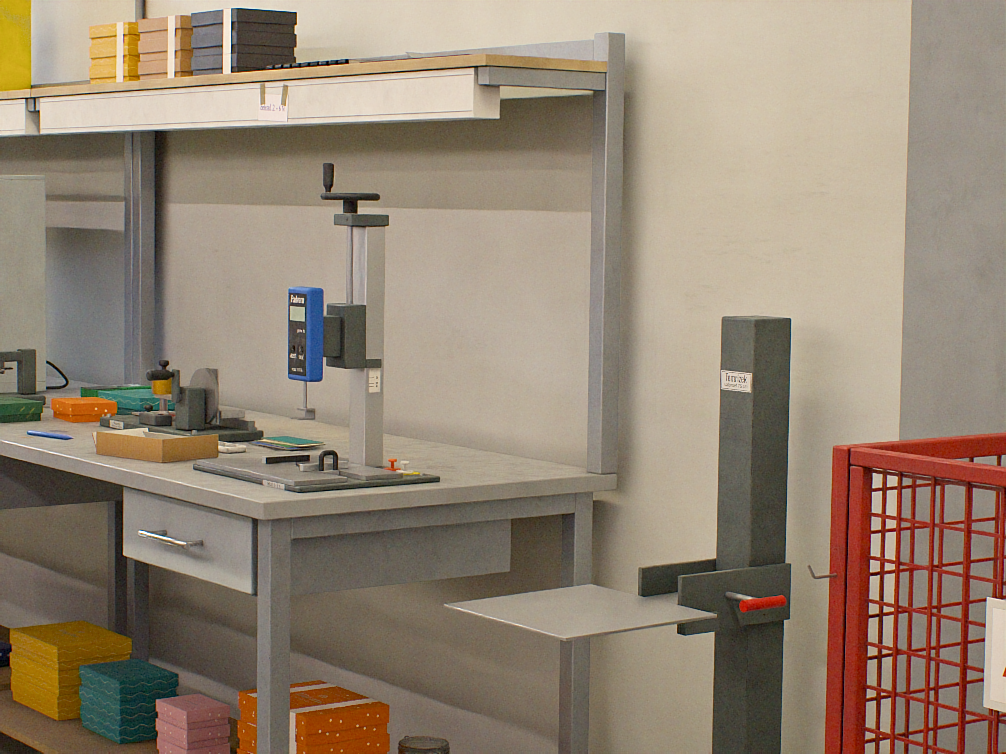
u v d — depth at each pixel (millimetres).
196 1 5085
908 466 2430
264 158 4860
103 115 4769
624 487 3886
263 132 4859
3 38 5603
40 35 5776
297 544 3568
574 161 3967
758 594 3409
